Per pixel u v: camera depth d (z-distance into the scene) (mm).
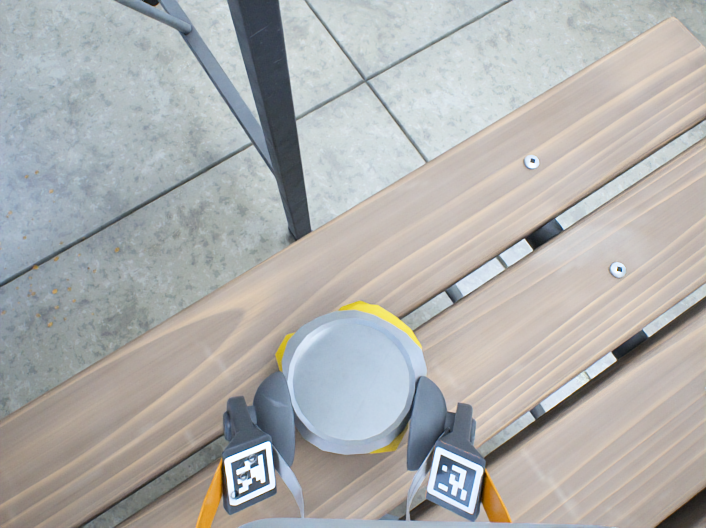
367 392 215
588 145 317
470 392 277
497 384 278
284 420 191
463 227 302
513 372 280
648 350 287
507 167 312
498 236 300
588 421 274
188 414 272
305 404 218
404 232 300
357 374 221
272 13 301
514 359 282
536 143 317
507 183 309
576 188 309
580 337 285
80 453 266
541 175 311
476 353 282
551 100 325
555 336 285
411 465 197
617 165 314
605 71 331
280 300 289
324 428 209
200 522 142
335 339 235
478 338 285
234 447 169
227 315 286
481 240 300
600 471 267
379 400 212
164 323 285
